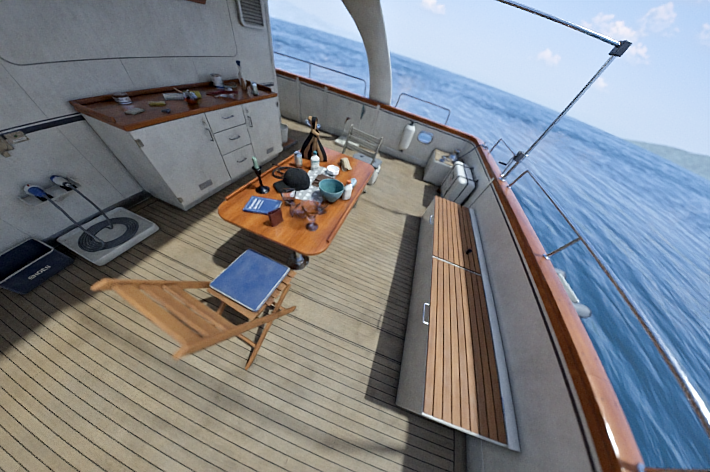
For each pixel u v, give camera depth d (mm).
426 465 993
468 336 1143
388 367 1297
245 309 952
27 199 1063
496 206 1824
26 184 1059
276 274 1075
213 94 1767
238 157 2081
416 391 989
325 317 1433
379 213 2460
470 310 1275
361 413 1097
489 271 1561
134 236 1471
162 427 870
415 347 1217
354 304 1557
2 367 818
